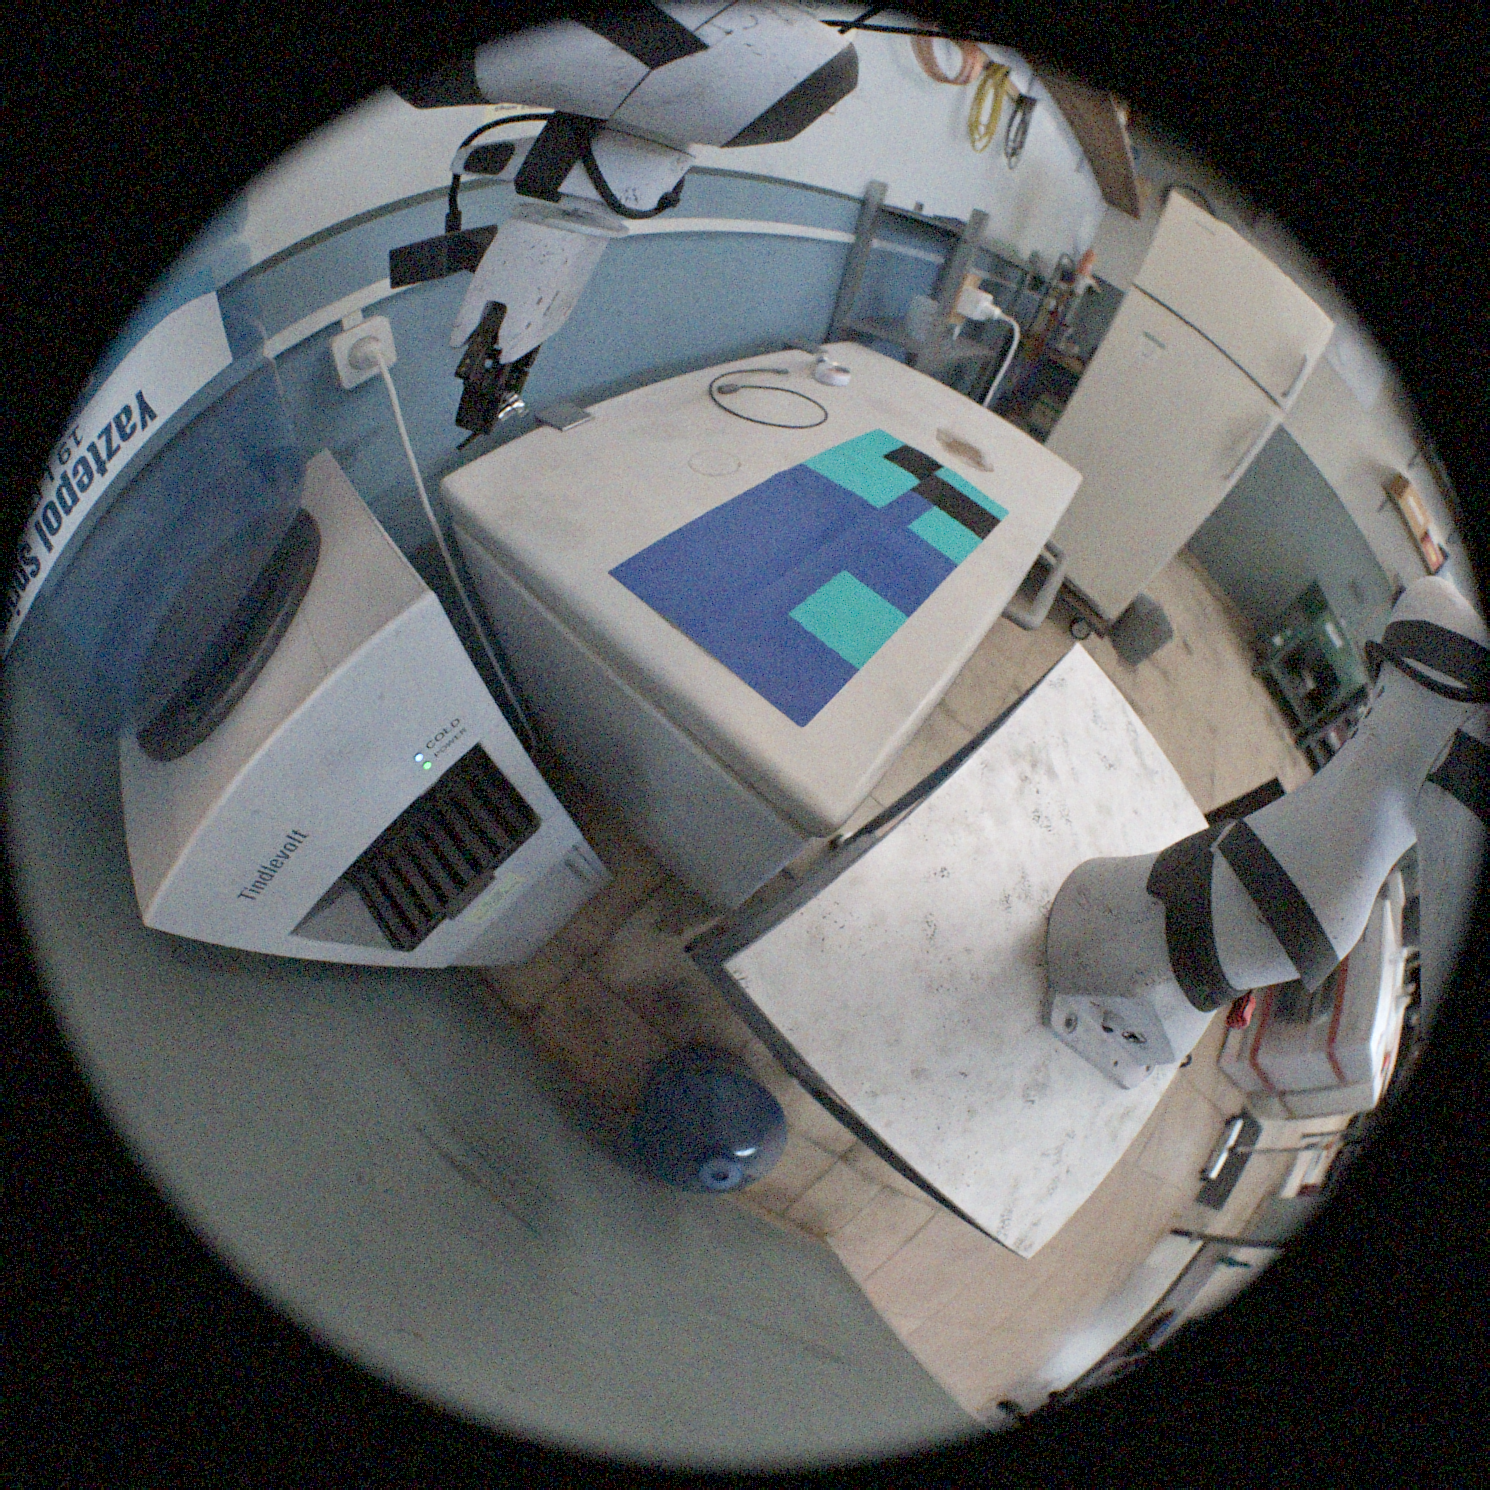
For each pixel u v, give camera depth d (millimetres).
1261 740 1773
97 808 120
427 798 503
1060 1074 243
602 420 519
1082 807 343
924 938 284
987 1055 250
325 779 225
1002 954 283
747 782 405
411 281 138
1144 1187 705
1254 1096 774
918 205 580
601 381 611
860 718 369
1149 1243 522
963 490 548
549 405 578
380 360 258
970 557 483
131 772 132
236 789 160
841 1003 261
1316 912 92
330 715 206
